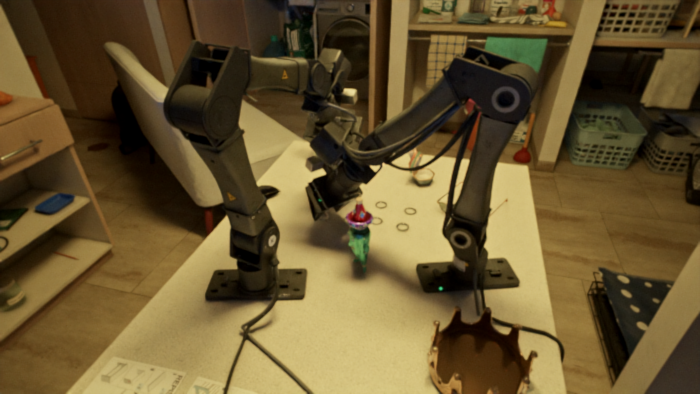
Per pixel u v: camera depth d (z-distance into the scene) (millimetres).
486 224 758
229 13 3372
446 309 754
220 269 834
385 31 2900
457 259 779
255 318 713
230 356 678
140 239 2156
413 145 683
